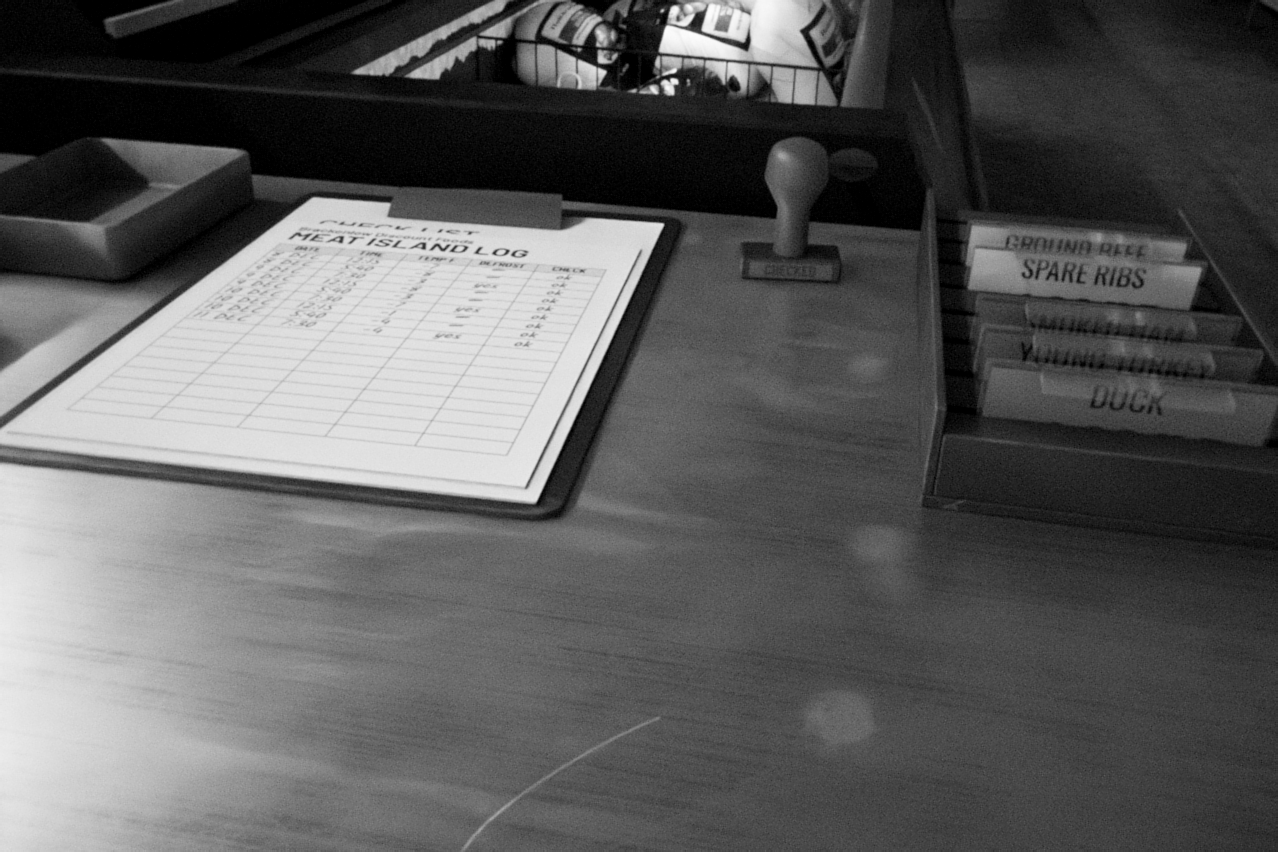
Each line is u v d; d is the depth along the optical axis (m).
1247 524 0.388
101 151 0.697
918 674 0.332
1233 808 0.291
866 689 0.327
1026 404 0.402
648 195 0.769
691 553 0.383
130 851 0.273
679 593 0.364
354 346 0.504
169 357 0.491
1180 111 4.551
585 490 0.416
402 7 1.261
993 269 0.503
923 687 0.328
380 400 0.461
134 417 0.445
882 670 0.334
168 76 0.810
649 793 0.291
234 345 0.503
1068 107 4.574
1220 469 0.381
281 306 0.541
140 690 0.321
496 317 0.535
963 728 0.314
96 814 0.282
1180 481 0.386
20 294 0.561
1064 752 0.307
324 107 0.786
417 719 0.313
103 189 0.696
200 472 0.415
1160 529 0.395
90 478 0.416
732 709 0.318
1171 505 0.390
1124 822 0.286
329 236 0.625
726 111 0.753
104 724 0.309
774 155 0.570
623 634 0.346
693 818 0.285
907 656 0.339
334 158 0.802
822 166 0.569
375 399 0.462
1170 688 0.329
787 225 0.586
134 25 0.876
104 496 0.406
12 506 0.400
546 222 0.644
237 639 0.340
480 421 0.448
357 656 0.335
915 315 0.560
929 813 0.287
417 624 0.348
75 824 0.279
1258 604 0.364
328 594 0.360
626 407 0.472
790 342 0.530
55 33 0.865
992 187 3.629
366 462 0.419
